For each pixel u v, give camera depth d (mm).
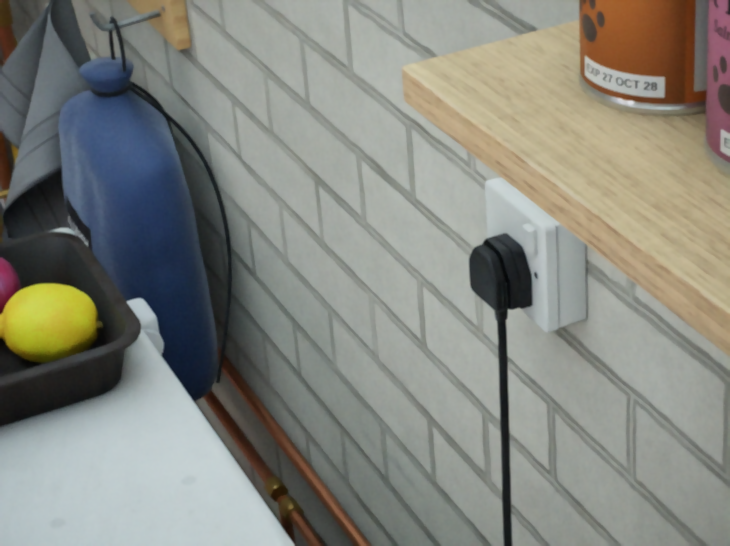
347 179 1593
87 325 1615
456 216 1382
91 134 1947
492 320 1374
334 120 1581
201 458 1496
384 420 1688
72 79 2128
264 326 1989
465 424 1491
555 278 1185
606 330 1195
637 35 696
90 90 1995
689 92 704
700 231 623
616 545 1278
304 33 1590
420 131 1401
